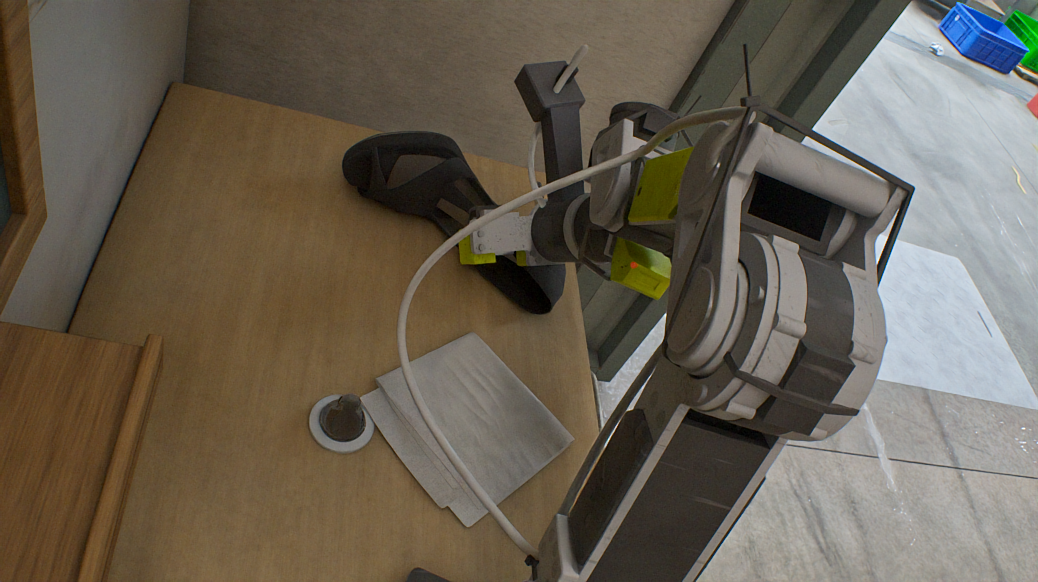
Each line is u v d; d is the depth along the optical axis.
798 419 0.284
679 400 0.318
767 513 1.723
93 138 0.515
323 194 0.724
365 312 0.652
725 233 0.302
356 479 0.551
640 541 0.352
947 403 2.259
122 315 0.563
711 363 0.295
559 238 0.592
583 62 0.848
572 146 0.605
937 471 2.039
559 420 0.654
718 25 0.819
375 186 0.699
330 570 0.501
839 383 0.278
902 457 2.021
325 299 0.645
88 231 0.554
